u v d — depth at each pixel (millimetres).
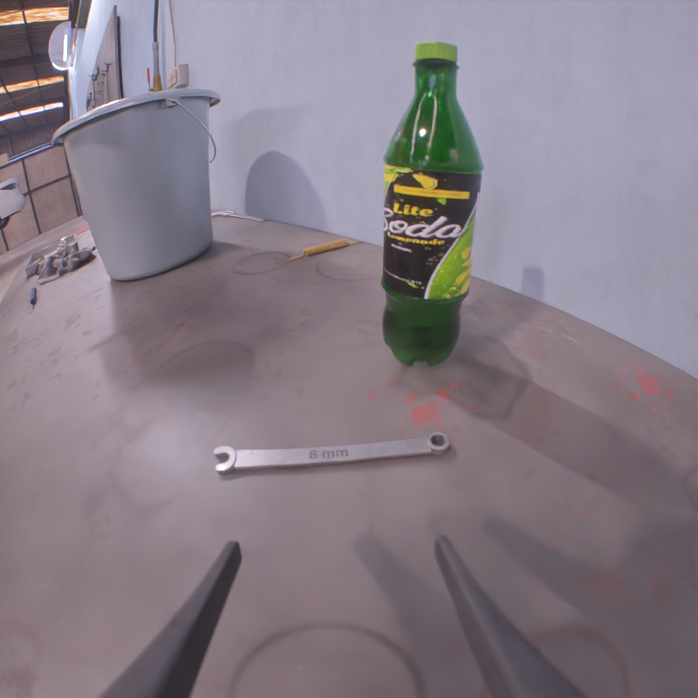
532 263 347
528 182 302
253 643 105
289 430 210
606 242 270
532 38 198
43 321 354
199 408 224
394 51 306
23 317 375
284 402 230
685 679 52
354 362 265
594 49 165
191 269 447
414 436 205
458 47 256
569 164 258
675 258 217
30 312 387
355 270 412
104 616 98
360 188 471
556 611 107
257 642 105
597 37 154
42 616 84
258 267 433
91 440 192
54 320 352
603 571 117
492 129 295
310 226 593
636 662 71
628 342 285
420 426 211
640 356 265
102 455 182
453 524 155
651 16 103
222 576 75
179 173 377
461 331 299
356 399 232
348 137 434
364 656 102
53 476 161
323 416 220
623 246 257
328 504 168
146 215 373
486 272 399
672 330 247
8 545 108
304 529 155
